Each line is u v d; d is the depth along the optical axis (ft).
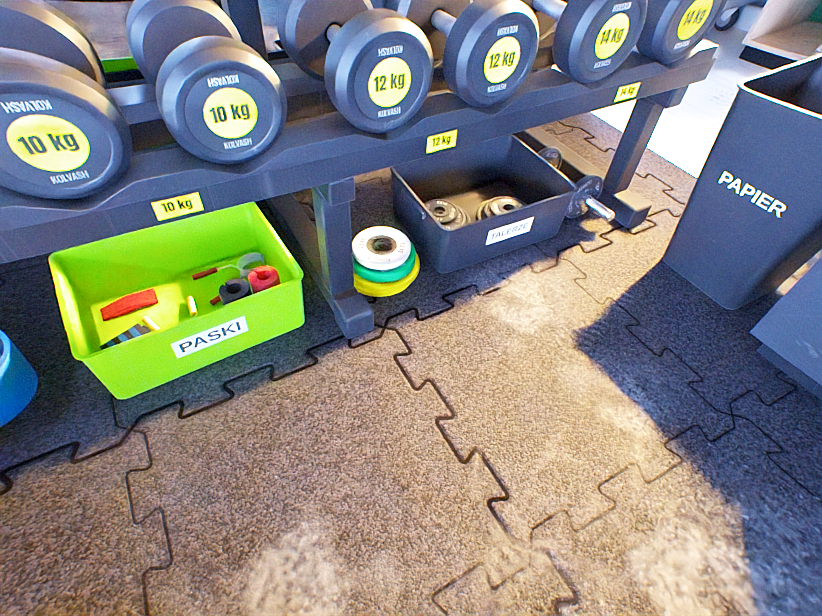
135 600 2.348
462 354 3.381
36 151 1.905
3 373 2.786
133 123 2.625
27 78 1.765
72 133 1.918
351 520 2.615
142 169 2.171
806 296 2.937
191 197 2.299
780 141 3.049
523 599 2.417
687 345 3.552
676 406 3.201
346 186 2.708
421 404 3.098
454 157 4.352
